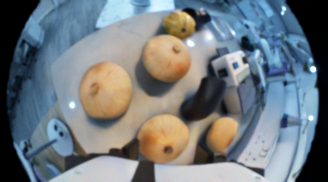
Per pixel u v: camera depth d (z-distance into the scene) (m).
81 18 0.767
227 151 0.248
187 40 0.208
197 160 0.095
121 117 0.164
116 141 0.159
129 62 0.169
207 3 1.553
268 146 0.124
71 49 0.129
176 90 0.195
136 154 0.101
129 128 0.167
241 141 0.266
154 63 0.130
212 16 0.253
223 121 0.174
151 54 0.128
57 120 0.207
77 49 0.134
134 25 0.171
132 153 0.086
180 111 0.197
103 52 0.154
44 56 0.569
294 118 0.078
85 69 0.143
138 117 0.173
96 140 0.147
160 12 0.190
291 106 0.134
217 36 0.246
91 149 0.141
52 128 0.189
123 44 0.166
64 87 0.127
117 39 0.162
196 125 0.208
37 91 0.547
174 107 0.193
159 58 0.128
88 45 0.143
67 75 0.129
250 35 0.384
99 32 0.149
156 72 0.138
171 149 0.121
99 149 0.147
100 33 0.149
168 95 0.190
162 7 0.355
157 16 0.187
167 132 0.127
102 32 0.151
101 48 0.152
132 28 0.170
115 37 0.160
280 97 0.195
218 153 0.181
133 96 0.171
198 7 1.414
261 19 1.821
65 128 0.219
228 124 0.167
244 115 0.278
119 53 0.164
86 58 0.143
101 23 0.273
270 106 0.224
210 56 0.228
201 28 0.226
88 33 0.844
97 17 0.862
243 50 0.303
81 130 0.138
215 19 0.256
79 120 0.138
